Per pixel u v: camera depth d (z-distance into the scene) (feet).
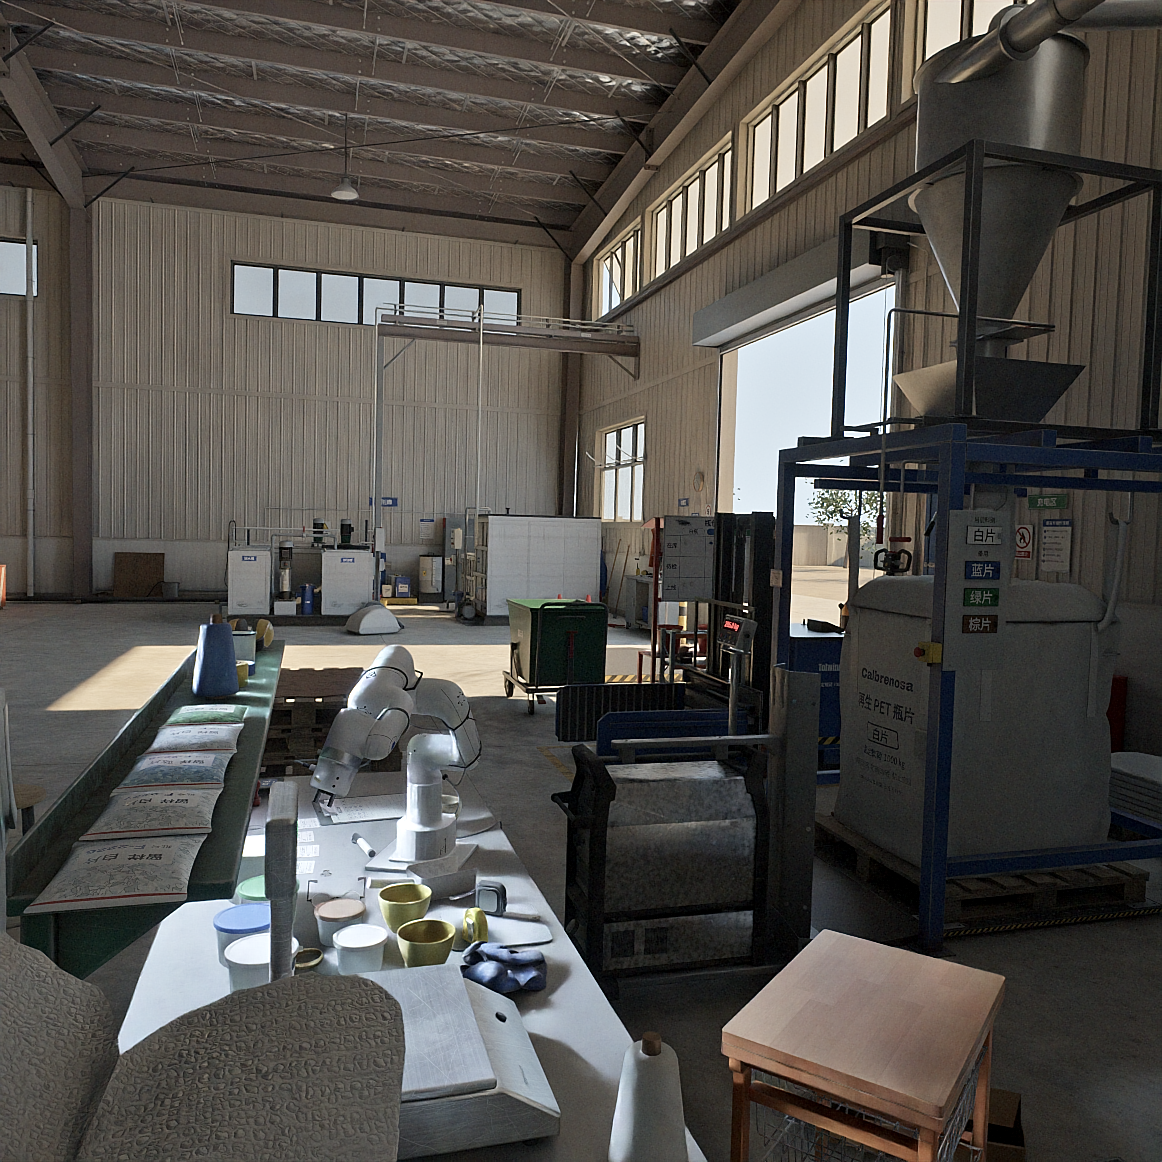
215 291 61.695
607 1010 4.995
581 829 10.681
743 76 42.900
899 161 31.375
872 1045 4.719
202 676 6.056
